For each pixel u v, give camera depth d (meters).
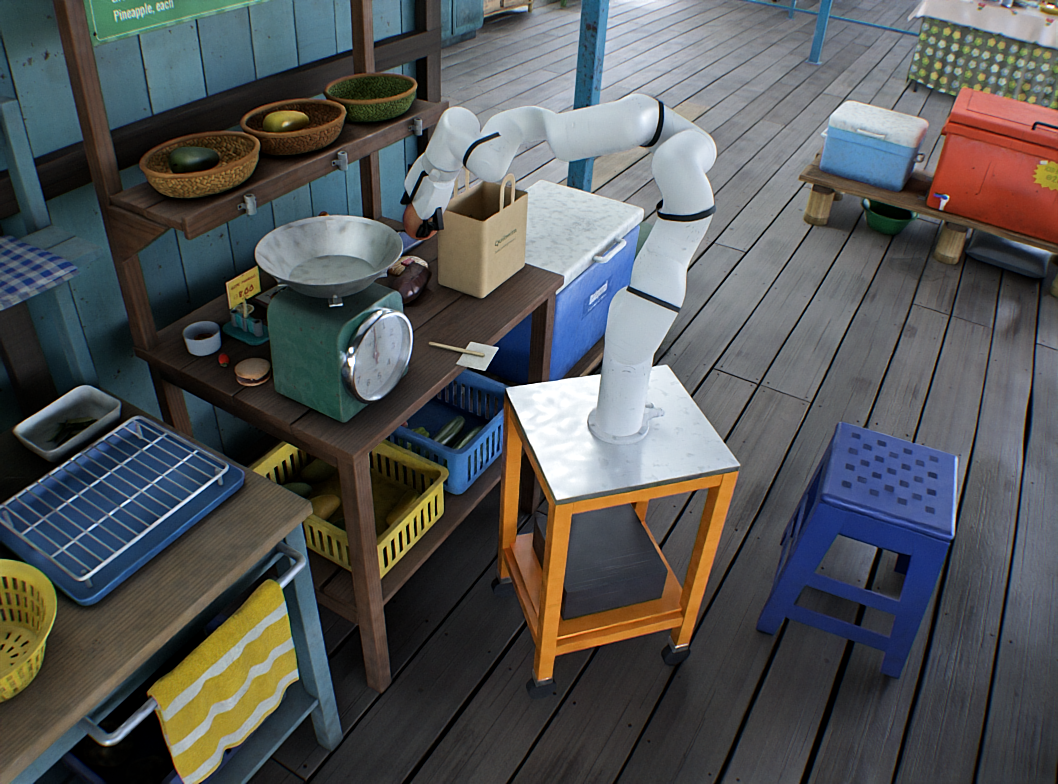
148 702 1.084
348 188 2.287
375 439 1.465
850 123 3.861
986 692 1.965
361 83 1.871
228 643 1.179
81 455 1.371
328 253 1.485
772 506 2.481
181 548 1.250
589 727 1.862
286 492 1.364
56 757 1.032
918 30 8.370
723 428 2.774
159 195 1.431
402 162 2.464
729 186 4.470
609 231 2.396
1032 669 2.023
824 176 4.012
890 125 3.831
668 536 2.401
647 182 4.453
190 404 2.033
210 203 1.411
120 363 1.794
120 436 1.383
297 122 1.645
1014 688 1.976
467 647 2.021
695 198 1.312
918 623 1.891
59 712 1.008
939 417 2.882
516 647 2.031
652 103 1.390
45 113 1.433
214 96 1.746
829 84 6.307
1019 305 3.596
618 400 1.589
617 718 1.885
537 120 1.476
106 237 1.650
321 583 1.784
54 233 1.312
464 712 1.876
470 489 2.048
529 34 6.973
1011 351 3.273
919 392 3.004
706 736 1.853
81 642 1.097
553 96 5.579
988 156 3.537
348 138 1.688
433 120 1.851
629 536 1.920
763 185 4.519
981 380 3.087
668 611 1.874
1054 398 3.018
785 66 6.644
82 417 1.473
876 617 2.152
